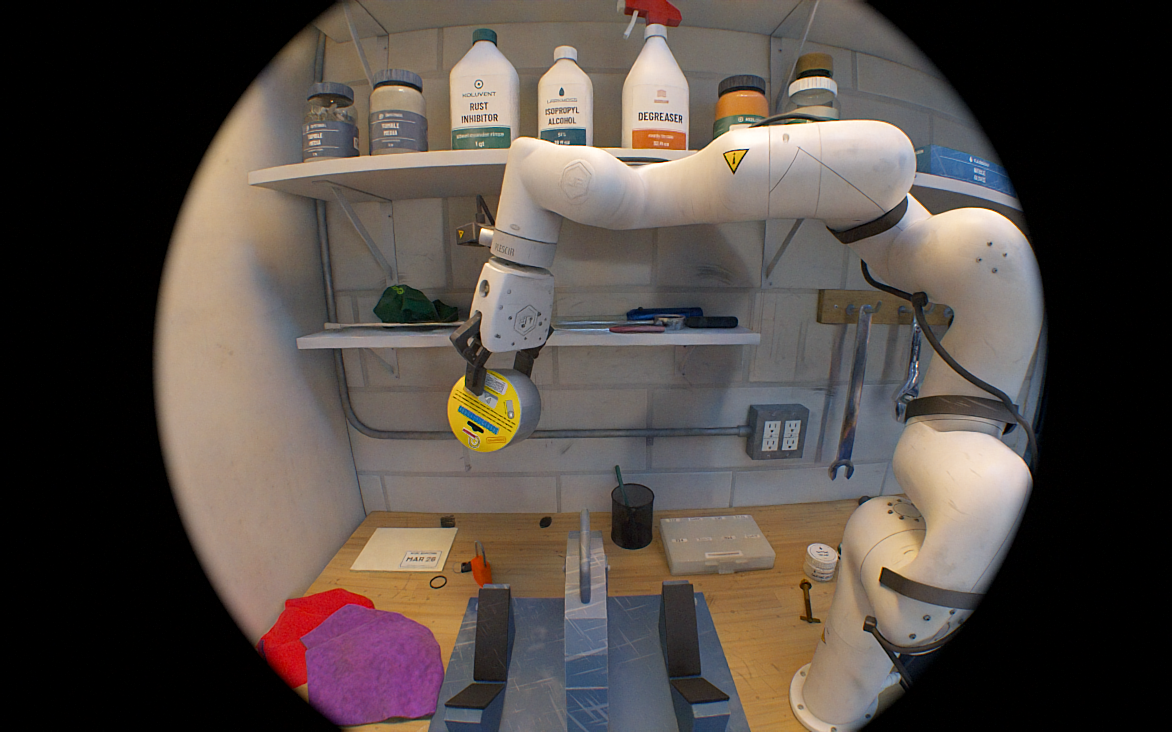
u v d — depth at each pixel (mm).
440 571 690
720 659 513
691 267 765
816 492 906
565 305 774
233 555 479
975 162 547
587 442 850
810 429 864
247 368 543
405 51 644
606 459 862
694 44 662
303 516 658
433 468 851
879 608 301
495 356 794
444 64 654
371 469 847
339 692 420
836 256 771
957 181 507
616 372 812
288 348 639
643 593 655
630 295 775
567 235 741
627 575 697
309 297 695
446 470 854
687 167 420
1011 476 232
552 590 661
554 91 521
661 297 778
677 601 521
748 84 534
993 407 276
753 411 826
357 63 643
